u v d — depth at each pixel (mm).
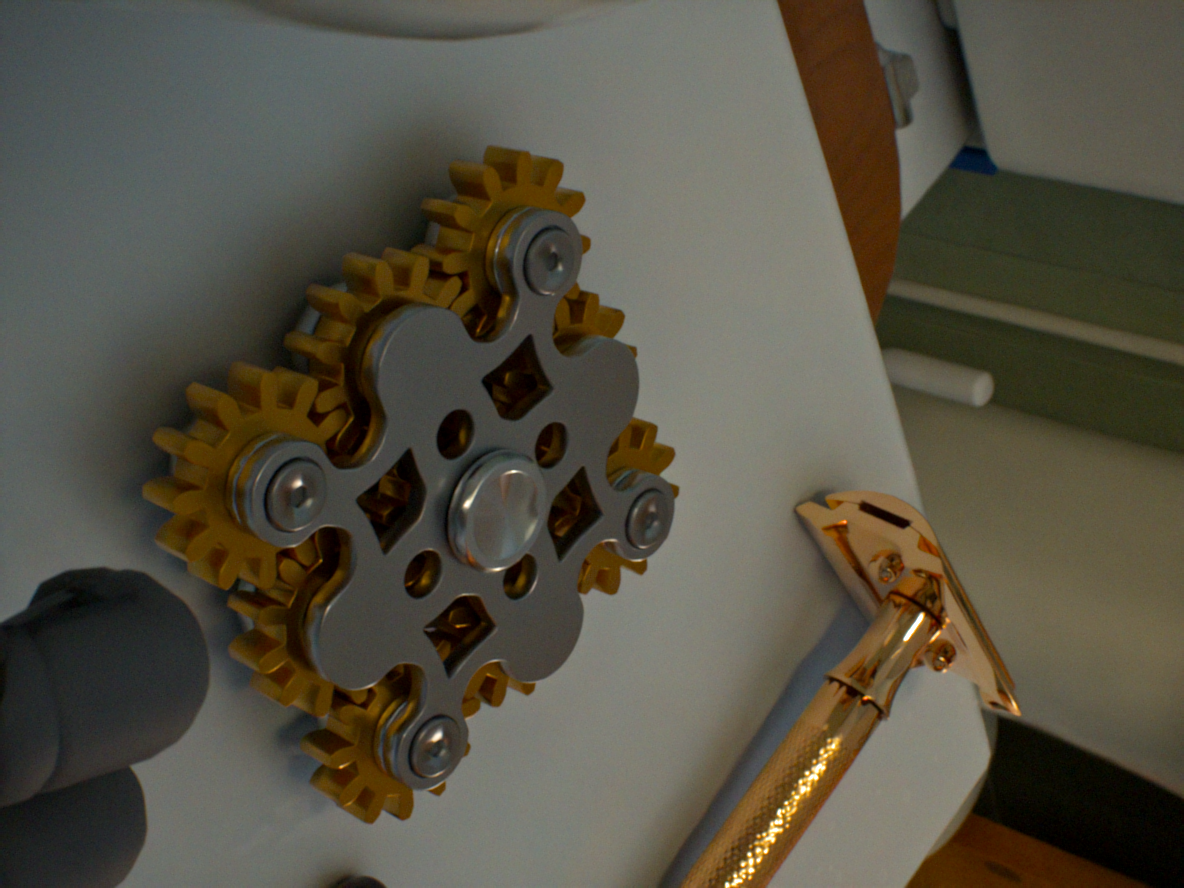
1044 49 908
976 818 1593
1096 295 1295
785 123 223
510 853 219
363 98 171
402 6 73
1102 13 865
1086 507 1240
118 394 158
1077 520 1234
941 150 998
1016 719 1285
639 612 226
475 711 188
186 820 177
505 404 183
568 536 189
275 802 186
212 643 174
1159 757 1166
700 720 243
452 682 178
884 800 291
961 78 995
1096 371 1354
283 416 158
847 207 854
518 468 174
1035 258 1310
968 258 1359
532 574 184
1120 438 1287
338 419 163
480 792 211
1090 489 1251
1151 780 1210
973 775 315
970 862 1596
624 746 231
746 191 221
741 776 255
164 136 155
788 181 227
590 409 184
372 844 199
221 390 167
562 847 227
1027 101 942
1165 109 883
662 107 205
